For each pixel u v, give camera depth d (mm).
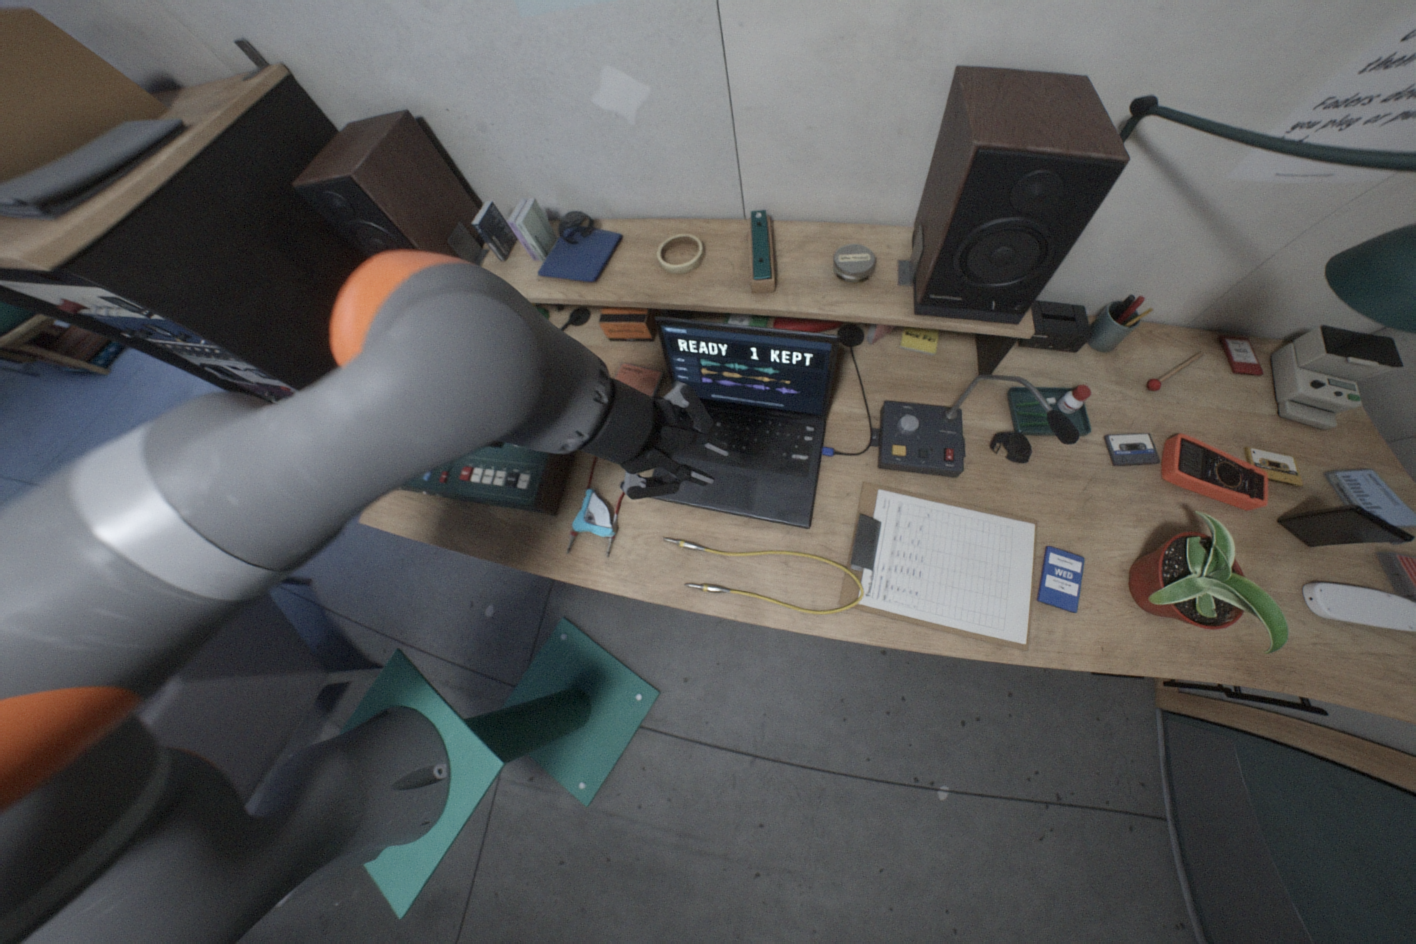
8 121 540
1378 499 618
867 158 703
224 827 383
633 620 1466
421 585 1622
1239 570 545
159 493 189
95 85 596
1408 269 315
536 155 814
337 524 248
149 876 338
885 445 791
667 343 796
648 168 806
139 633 190
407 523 908
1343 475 642
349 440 217
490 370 250
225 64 679
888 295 738
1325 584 576
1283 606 590
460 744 686
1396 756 650
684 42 585
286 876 410
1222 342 805
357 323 249
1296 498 655
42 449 2435
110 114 608
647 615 1468
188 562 197
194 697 872
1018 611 669
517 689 1398
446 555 1664
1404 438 674
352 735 601
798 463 824
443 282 254
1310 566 607
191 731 885
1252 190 559
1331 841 714
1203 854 889
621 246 886
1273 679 552
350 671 1319
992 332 692
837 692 1283
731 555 781
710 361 804
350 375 213
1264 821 794
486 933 1078
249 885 378
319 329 839
